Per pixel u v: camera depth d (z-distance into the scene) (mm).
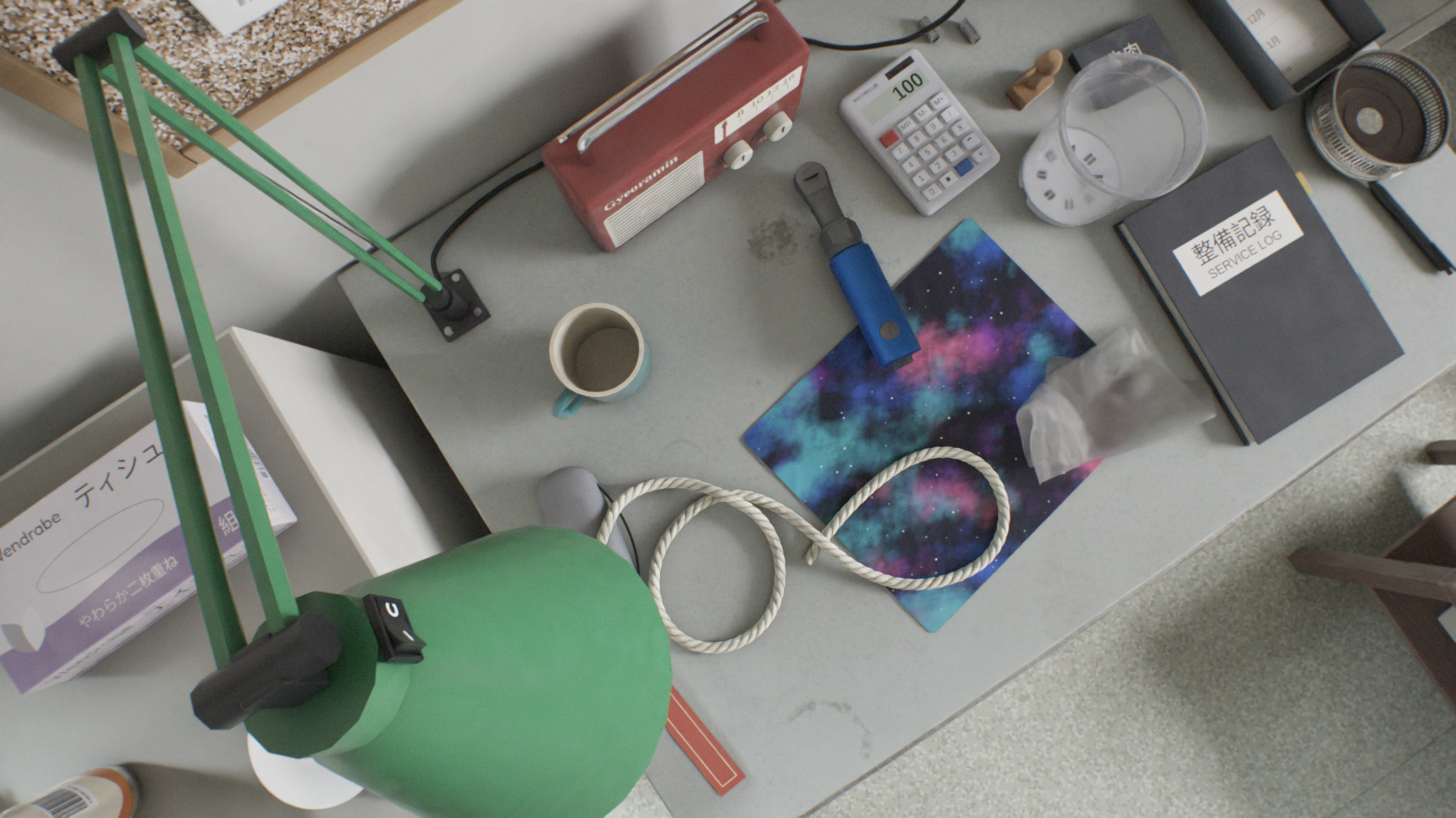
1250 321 690
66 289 515
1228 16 698
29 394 595
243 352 582
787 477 695
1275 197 698
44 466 575
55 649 518
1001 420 699
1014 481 695
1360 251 712
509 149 701
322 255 674
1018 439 698
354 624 209
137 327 243
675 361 703
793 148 717
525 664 255
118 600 521
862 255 666
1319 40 719
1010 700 1389
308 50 441
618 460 697
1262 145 701
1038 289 707
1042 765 1381
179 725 563
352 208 637
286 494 575
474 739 237
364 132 558
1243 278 692
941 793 1378
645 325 705
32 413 621
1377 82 714
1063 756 1382
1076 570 692
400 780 229
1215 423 701
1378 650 1396
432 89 559
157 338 242
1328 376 687
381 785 230
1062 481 695
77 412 661
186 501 213
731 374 703
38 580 521
